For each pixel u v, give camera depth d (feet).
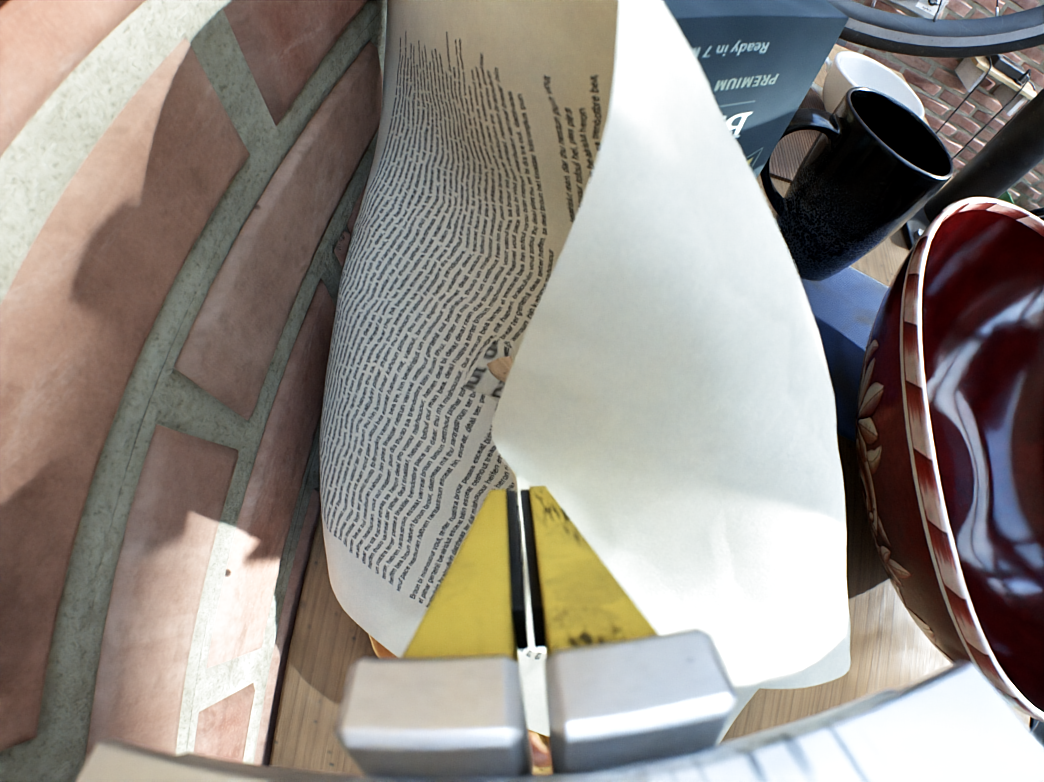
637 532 0.346
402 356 0.561
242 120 0.397
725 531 0.328
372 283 0.599
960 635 0.385
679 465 0.298
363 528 0.602
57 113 0.199
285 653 0.712
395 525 0.584
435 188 0.575
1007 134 0.731
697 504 0.319
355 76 0.589
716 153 0.195
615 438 0.297
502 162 0.448
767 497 0.311
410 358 0.557
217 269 0.428
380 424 0.577
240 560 0.556
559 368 0.260
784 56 0.408
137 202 0.291
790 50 0.401
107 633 0.317
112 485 0.324
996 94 3.383
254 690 0.606
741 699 0.631
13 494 0.216
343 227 0.709
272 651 0.676
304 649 0.696
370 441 0.585
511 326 0.538
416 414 0.557
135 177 0.281
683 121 0.179
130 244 0.296
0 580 0.202
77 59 0.193
